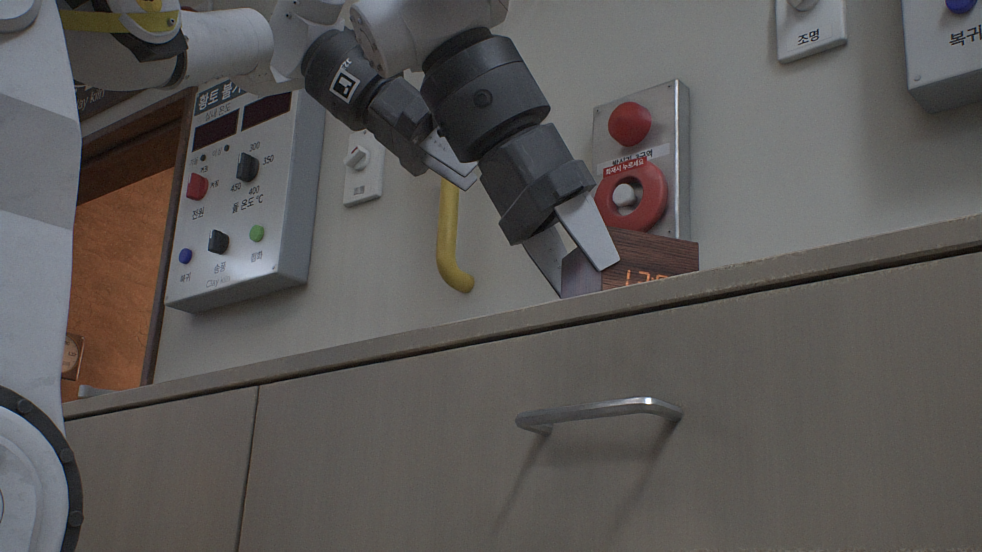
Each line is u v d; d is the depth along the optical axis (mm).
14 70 596
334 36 1133
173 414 1005
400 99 1111
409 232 1498
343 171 1640
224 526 907
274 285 1629
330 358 876
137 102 2152
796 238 1096
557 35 1413
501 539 708
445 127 856
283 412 898
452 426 766
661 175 1181
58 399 599
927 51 996
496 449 733
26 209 608
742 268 644
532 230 878
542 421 668
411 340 819
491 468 731
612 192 1217
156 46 940
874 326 582
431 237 1465
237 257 1655
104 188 2399
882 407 566
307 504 845
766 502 594
